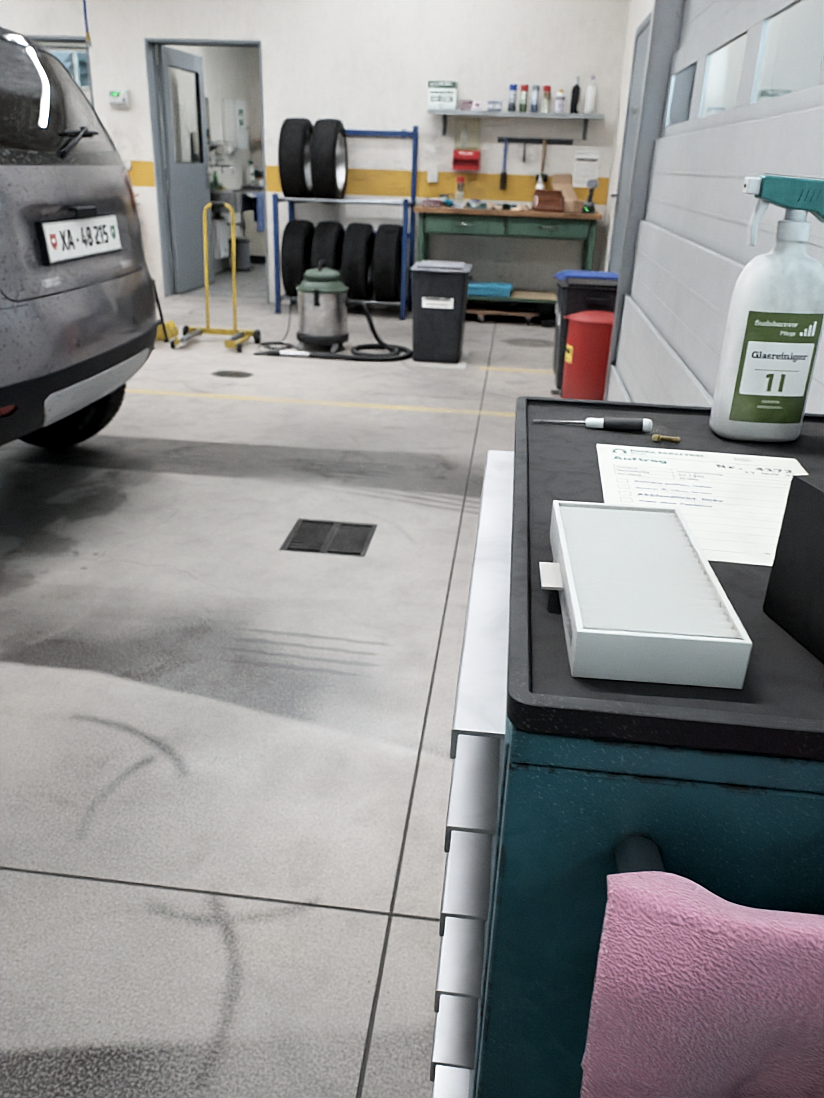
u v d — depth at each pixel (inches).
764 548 27.95
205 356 229.25
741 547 27.97
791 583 22.55
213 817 69.91
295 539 121.94
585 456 36.34
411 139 290.17
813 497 21.51
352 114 289.27
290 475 145.67
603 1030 17.57
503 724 22.18
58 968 56.56
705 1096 17.95
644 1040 17.29
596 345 187.59
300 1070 50.77
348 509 132.38
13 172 96.02
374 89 285.52
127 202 123.32
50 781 73.25
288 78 287.24
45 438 150.61
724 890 20.53
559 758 19.60
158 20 284.97
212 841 67.47
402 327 278.88
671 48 147.88
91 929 59.48
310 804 71.69
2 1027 52.64
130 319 121.07
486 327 283.96
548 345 258.74
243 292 338.74
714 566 26.62
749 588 25.29
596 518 26.75
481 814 23.63
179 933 59.41
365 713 83.73
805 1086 17.61
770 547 28.04
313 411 182.94
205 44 290.53
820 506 21.26
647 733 18.88
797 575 22.28
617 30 270.92
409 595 106.80
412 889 63.68
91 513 127.60
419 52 279.74
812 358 37.40
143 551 116.05
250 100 420.94
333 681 88.68
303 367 221.02
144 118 297.42
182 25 284.72
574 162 287.04
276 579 109.65
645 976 17.10
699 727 18.67
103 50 290.49
